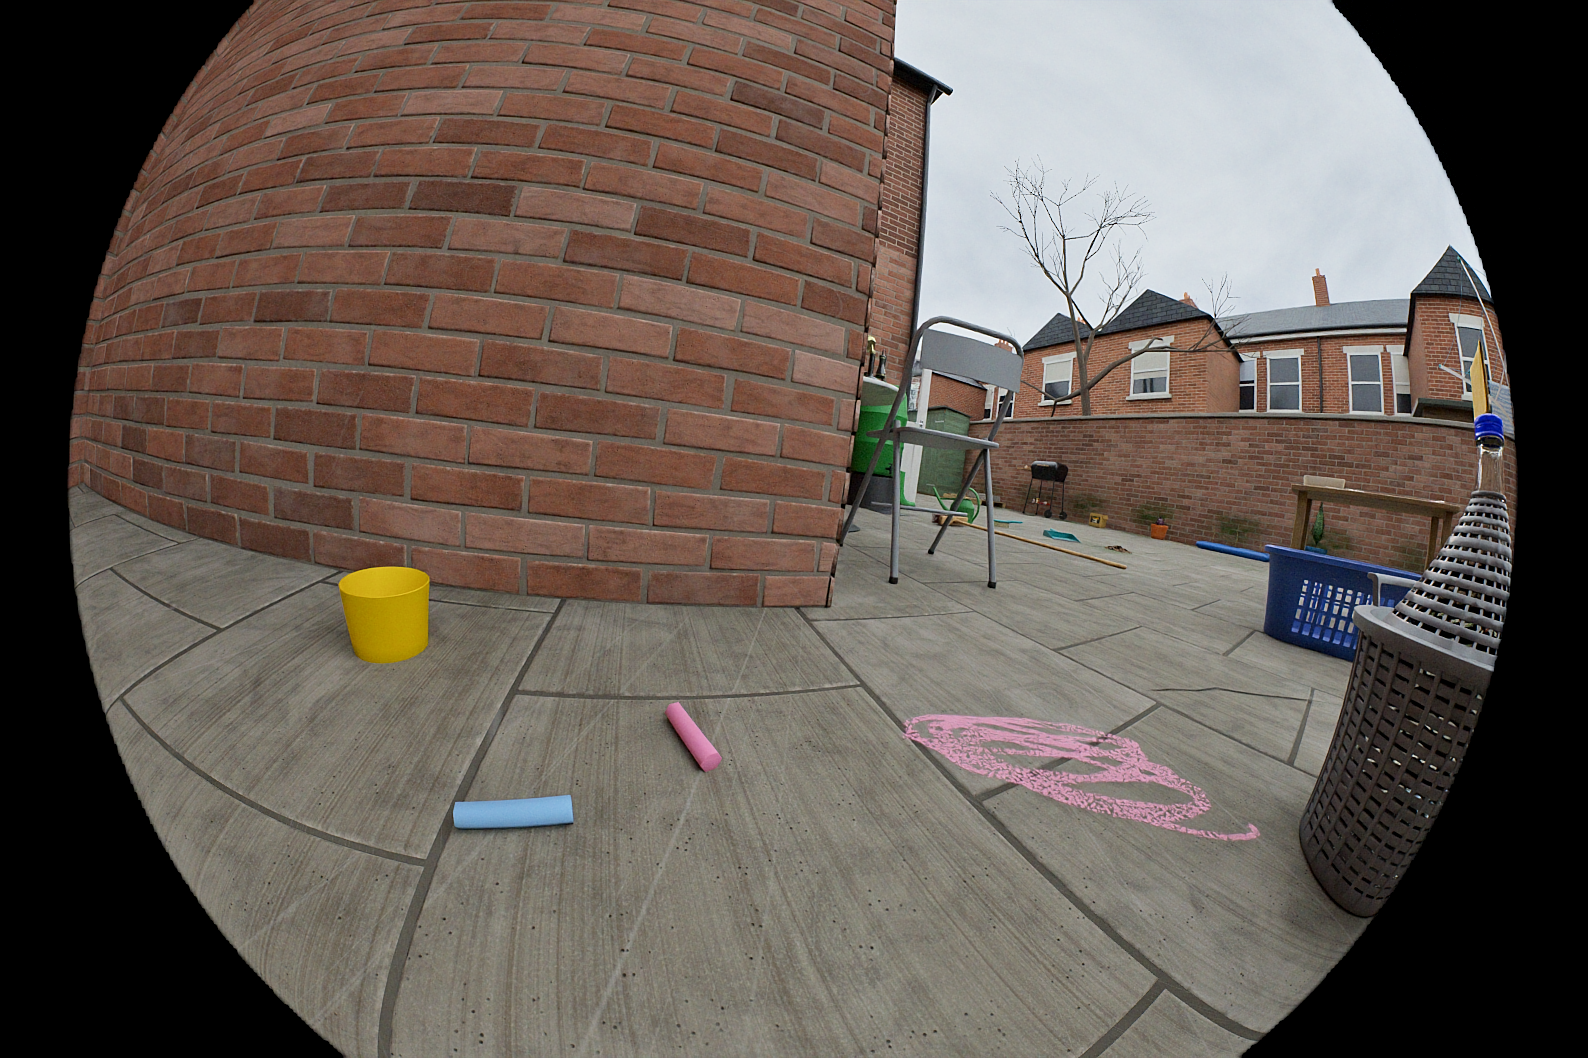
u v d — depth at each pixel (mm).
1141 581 1396
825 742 384
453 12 373
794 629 680
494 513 583
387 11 293
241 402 366
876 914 189
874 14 693
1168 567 1859
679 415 672
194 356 286
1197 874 162
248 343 357
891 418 1172
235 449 368
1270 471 2996
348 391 464
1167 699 463
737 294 683
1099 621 854
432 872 144
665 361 656
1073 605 988
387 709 263
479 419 557
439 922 112
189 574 233
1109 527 5108
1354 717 130
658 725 371
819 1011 120
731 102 626
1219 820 209
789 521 761
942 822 276
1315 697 363
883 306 3601
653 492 673
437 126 443
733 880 209
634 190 594
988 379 1063
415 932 97
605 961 132
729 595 737
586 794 259
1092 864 209
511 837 197
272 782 120
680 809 268
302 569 431
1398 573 344
